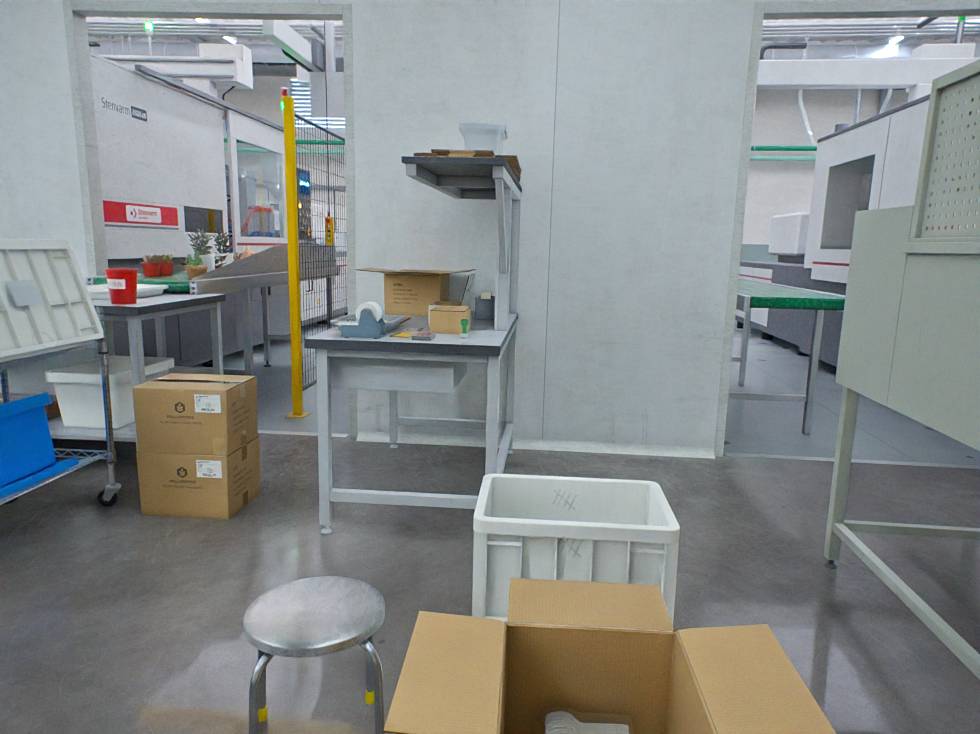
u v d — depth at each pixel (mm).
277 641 1344
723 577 2354
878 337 2078
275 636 1357
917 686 1804
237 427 2759
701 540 2646
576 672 1309
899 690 1785
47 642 1898
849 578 2378
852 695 1757
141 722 1596
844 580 2363
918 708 1719
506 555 1699
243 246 5981
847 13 3318
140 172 4554
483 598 1707
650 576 1683
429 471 3353
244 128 5927
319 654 1337
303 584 1561
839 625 2079
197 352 5424
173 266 4437
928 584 2356
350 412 3851
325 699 1682
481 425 3651
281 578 2268
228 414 2669
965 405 1640
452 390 2546
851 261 2287
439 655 1170
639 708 1315
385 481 3199
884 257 2063
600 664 1304
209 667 1798
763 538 2682
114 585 2205
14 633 1939
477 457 3592
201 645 1892
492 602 1723
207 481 2703
